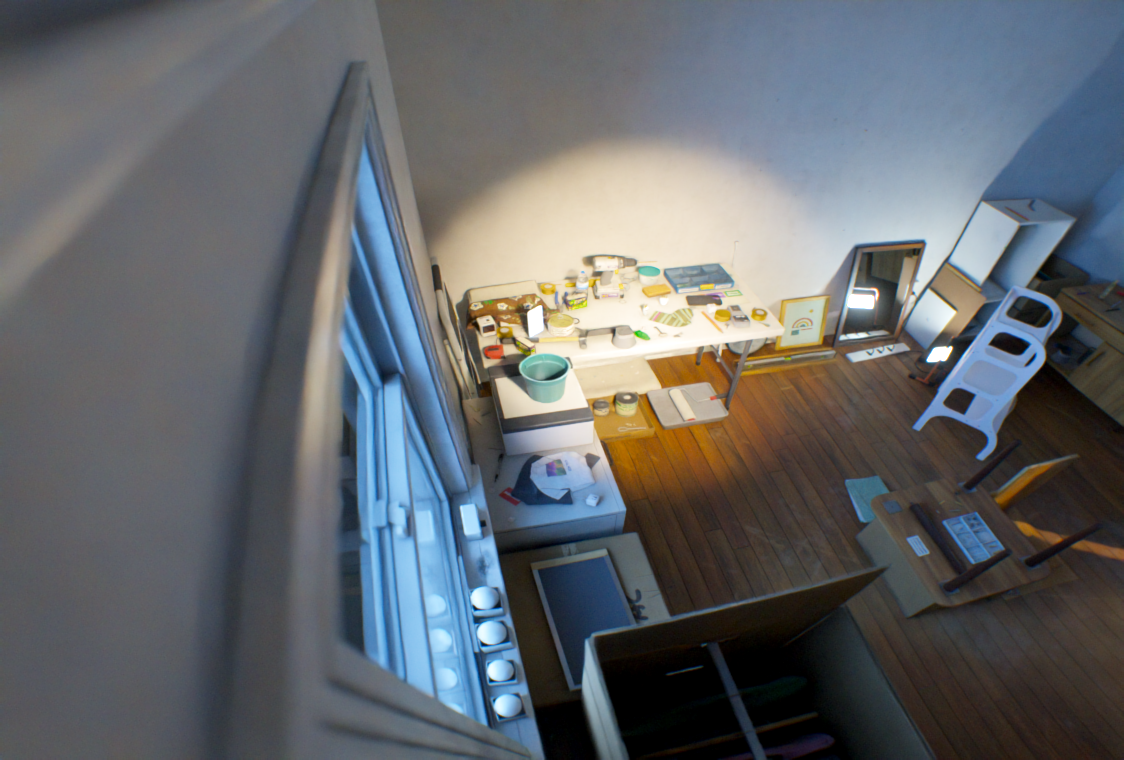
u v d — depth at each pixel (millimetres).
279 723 155
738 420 2963
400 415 1198
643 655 1074
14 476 108
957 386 2546
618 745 716
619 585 1827
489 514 1898
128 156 159
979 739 1752
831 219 2758
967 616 2092
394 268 1083
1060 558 2259
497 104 2011
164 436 174
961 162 2586
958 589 1831
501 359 2310
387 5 1651
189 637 156
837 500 2566
